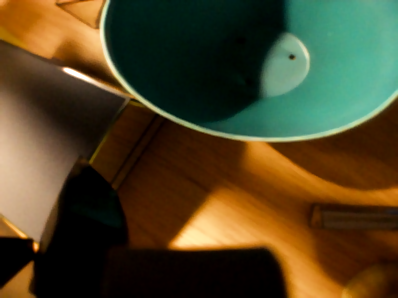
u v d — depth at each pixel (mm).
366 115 125
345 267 243
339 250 244
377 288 207
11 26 305
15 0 305
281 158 252
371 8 151
